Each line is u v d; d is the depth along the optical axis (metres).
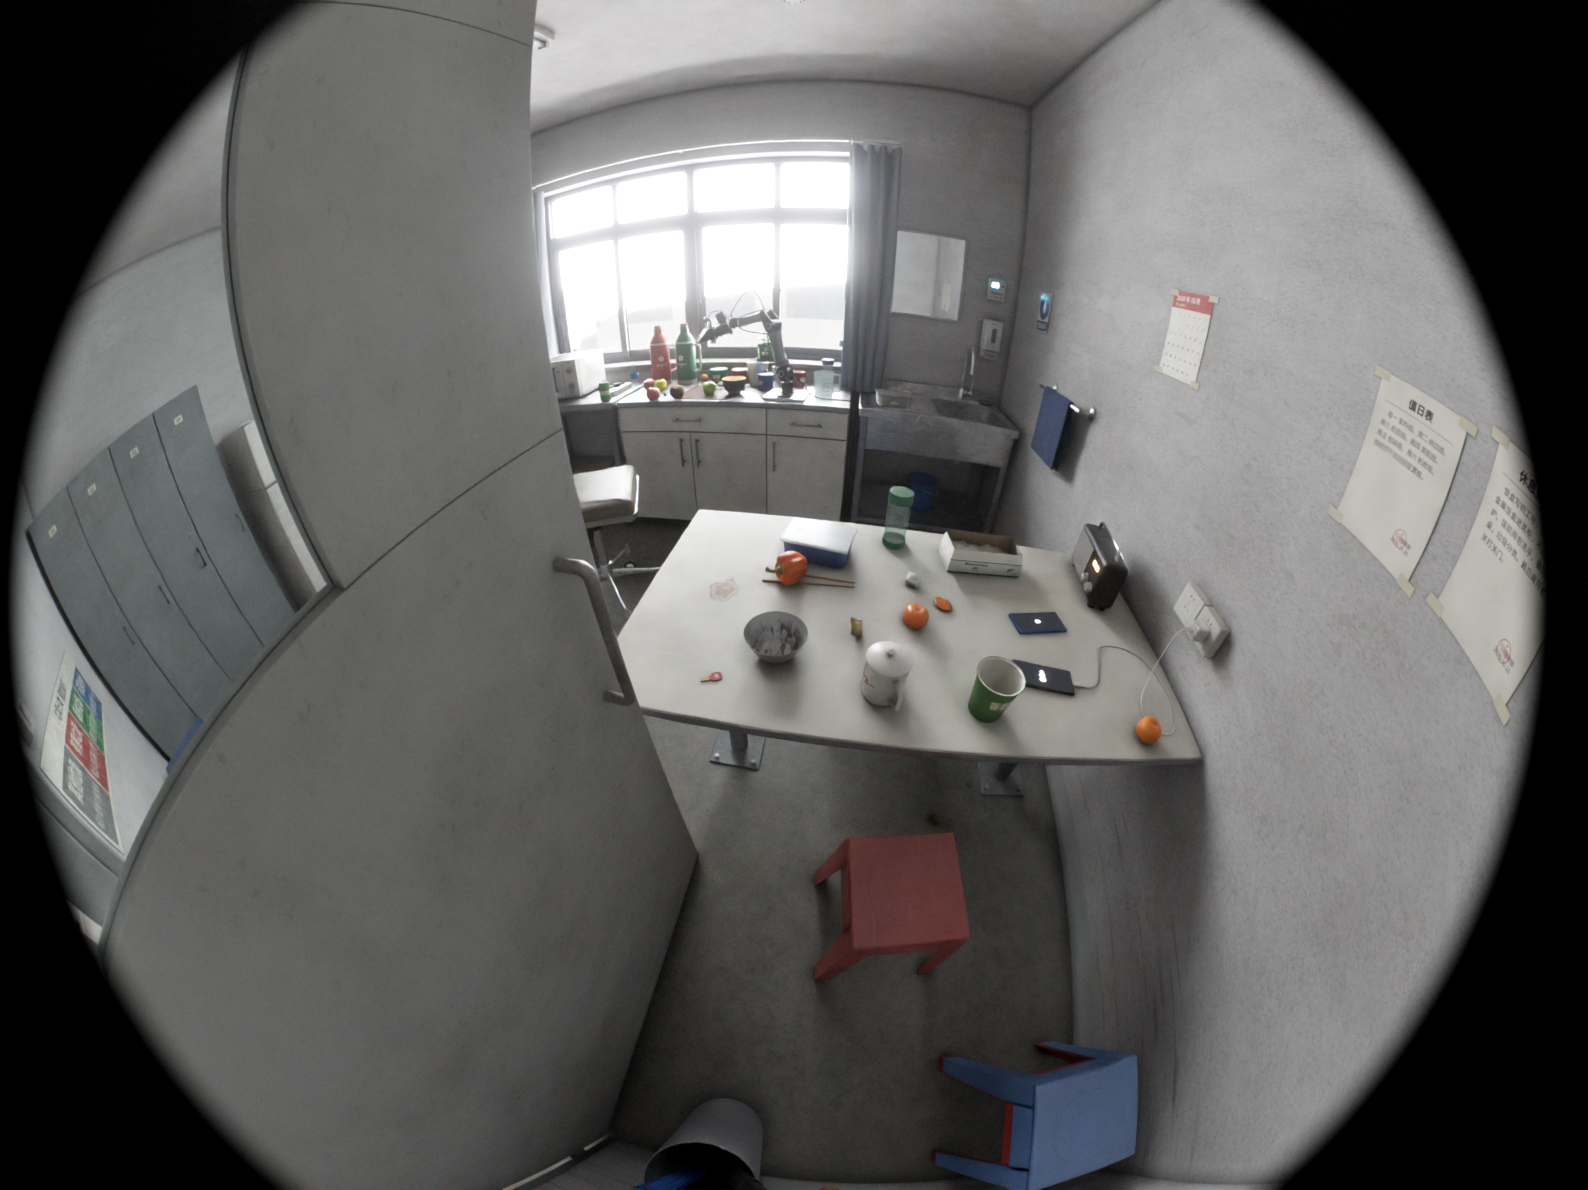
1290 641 0.475
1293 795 0.392
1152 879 0.725
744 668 0.923
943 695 0.863
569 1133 0.412
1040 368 1.771
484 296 0.278
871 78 1.256
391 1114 0.122
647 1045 0.798
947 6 0.533
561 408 2.332
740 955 1.031
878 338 2.185
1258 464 0.560
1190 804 0.683
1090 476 1.362
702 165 1.836
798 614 1.055
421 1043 0.211
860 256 1.909
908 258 1.971
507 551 0.393
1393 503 0.213
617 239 2.196
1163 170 0.558
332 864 0.188
